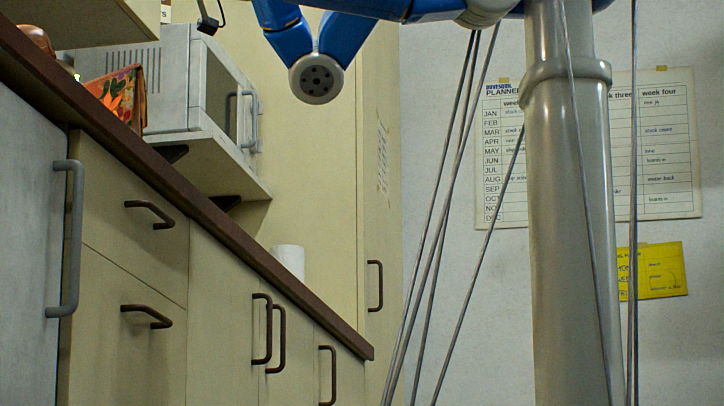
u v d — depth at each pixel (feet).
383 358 12.780
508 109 14.510
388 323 13.088
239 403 8.732
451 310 14.110
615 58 14.412
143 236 7.393
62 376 6.424
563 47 7.261
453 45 14.820
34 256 6.210
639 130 14.163
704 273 13.678
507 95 14.550
